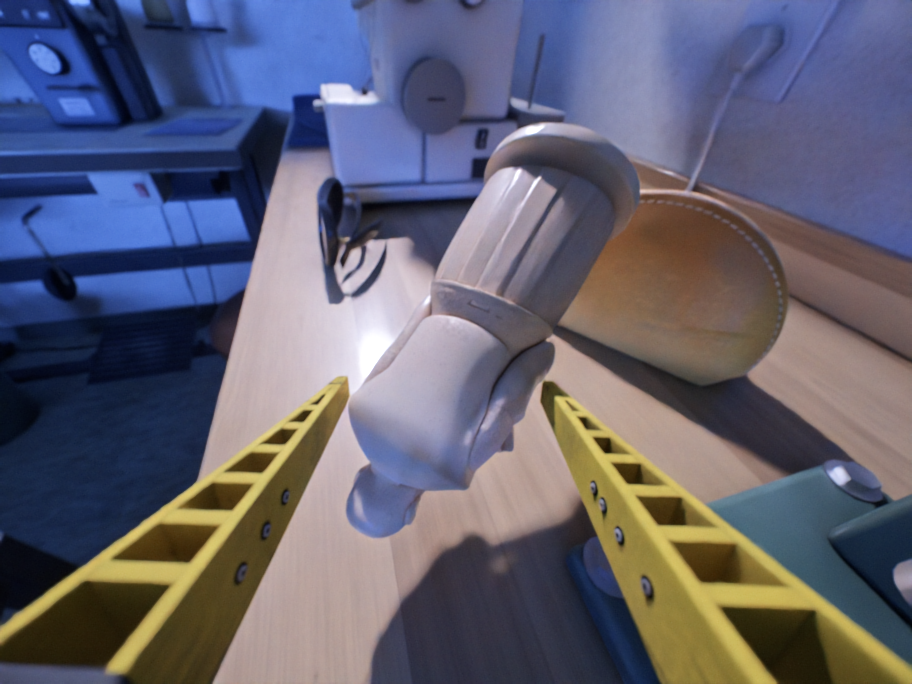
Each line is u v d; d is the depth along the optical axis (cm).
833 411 21.9
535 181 12.9
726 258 19.5
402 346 13.4
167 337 118.2
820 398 22.7
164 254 113.8
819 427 20.9
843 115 28.9
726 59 35.7
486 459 11.6
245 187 90.4
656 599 5.7
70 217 110.2
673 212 20.1
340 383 12.1
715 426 20.7
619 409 21.4
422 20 33.9
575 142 12.3
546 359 12.1
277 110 106.3
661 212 20.5
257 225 97.3
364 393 12.0
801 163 32.0
